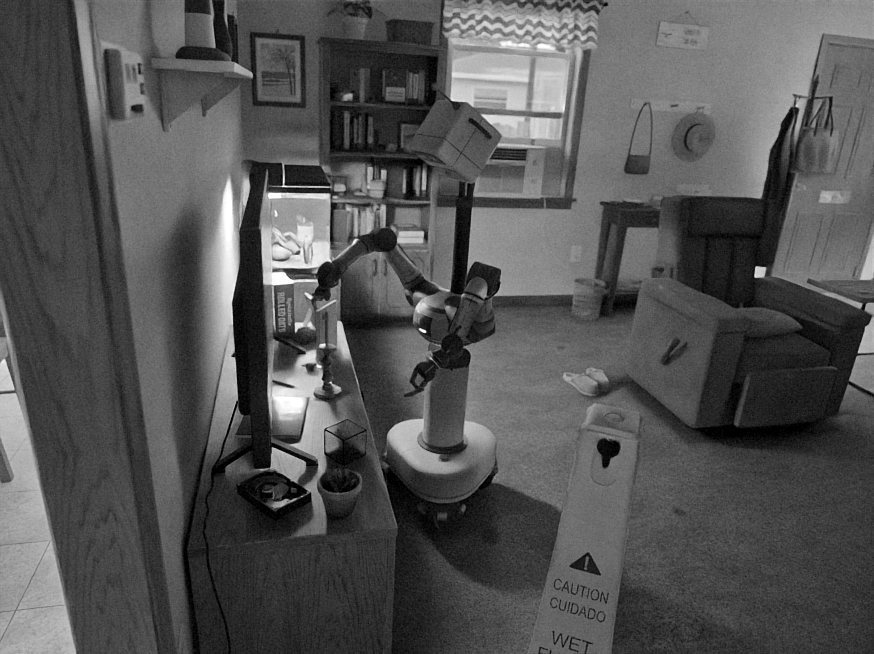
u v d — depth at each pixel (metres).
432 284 2.149
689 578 2.035
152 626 1.006
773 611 1.914
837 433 3.041
